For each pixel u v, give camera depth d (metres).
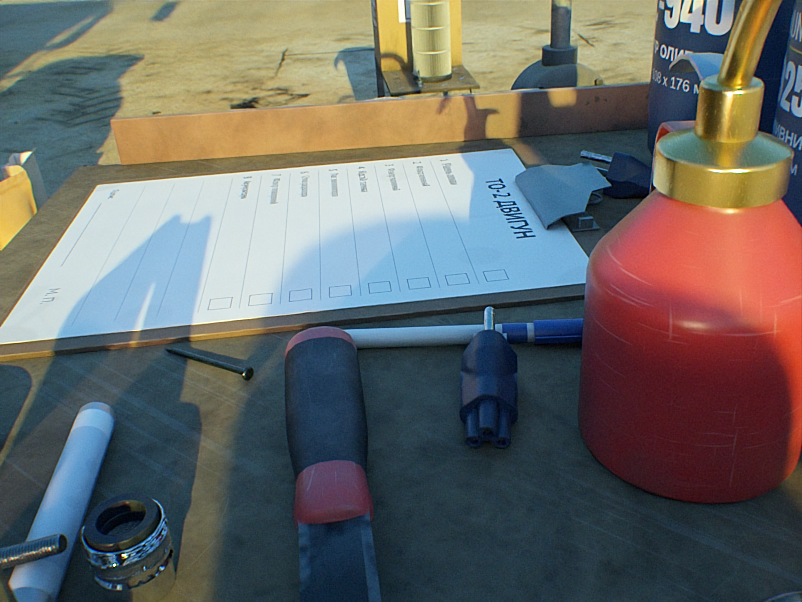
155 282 0.412
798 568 0.235
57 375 0.346
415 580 0.238
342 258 0.427
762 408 0.239
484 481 0.274
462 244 0.435
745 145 0.228
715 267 0.228
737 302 0.225
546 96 0.594
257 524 0.261
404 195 0.504
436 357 0.344
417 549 0.248
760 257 0.228
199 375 0.341
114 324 0.375
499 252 0.424
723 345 0.227
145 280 0.415
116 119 0.579
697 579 0.233
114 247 0.454
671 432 0.247
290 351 0.316
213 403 0.322
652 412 0.247
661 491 0.259
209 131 0.588
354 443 0.264
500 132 0.605
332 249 0.438
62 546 0.231
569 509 0.260
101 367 0.350
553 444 0.289
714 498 0.255
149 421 0.313
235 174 0.553
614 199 0.491
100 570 0.223
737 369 0.231
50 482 0.265
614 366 0.252
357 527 0.235
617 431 0.261
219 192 0.524
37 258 0.455
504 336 0.332
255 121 0.587
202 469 0.287
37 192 2.626
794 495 0.261
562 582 0.234
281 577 0.241
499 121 0.600
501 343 0.308
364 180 0.531
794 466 0.267
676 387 0.239
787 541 0.244
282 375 0.337
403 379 0.331
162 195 0.524
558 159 0.560
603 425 0.267
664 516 0.256
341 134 0.596
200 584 0.240
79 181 0.568
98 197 0.526
